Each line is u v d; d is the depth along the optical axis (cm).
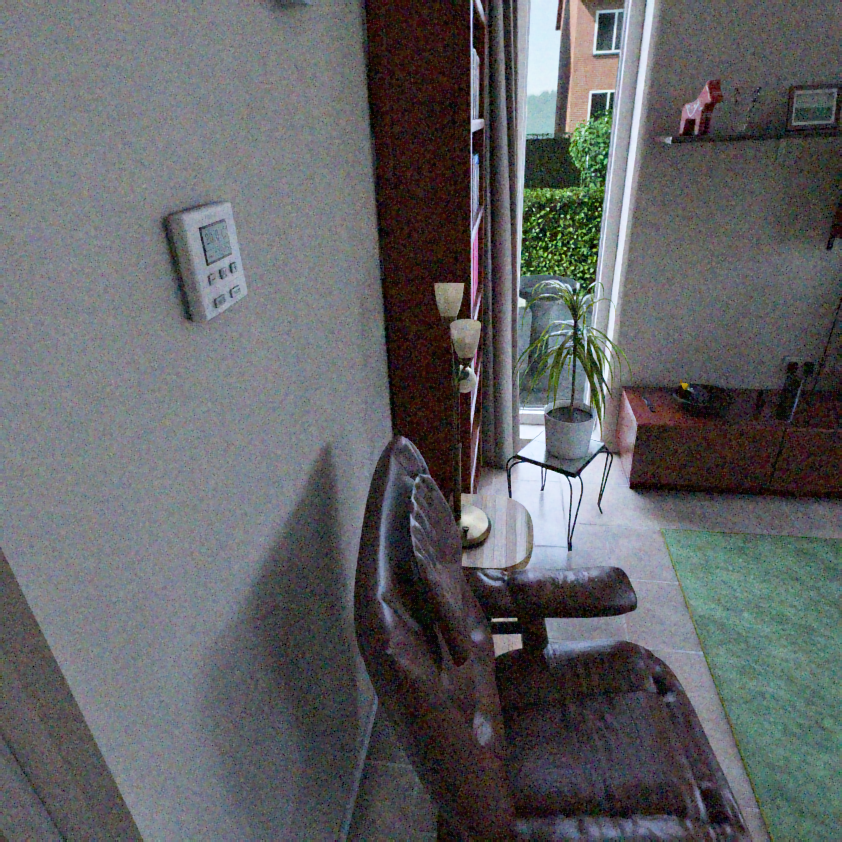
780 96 225.6
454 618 88.5
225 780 82.1
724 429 246.6
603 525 254.0
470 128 148.9
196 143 69.3
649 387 284.9
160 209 62.6
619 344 281.0
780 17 214.4
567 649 149.9
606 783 120.7
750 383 280.7
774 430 243.6
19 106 44.5
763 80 224.0
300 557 109.8
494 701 118.8
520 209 277.2
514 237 247.3
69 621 51.3
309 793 119.9
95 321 53.3
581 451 232.5
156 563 63.9
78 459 51.7
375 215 161.7
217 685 78.8
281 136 94.6
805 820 145.8
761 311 264.2
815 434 241.8
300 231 104.4
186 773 71.7
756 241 250.8
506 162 233.1
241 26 79.8
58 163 48.4
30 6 45.3
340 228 128.9
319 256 115.2
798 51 218.3
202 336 72.0
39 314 46.9
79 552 52.2
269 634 96.1
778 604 208.2
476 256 231.4
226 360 78.3
